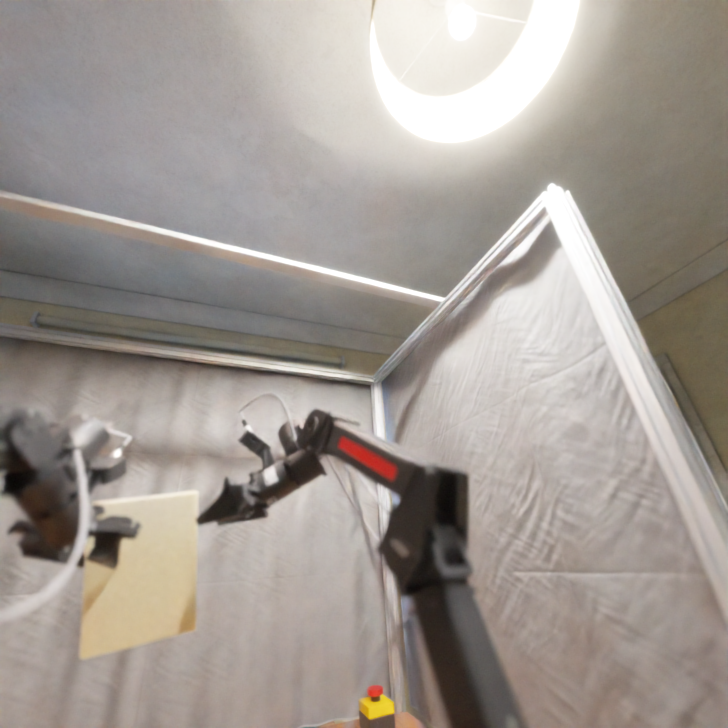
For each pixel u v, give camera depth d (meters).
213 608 0.908
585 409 0.618
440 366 1.042
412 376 1.211
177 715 0.793
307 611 0.990
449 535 0.381
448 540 0.375
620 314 0.548
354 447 0.486
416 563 0.343
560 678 0.577
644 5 0.900
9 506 0.845
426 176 1.306
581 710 0.541
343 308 1.983
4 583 0.773
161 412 1.080
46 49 0.913
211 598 0.919
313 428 0.554
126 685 0.774
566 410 0.647
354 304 1.957
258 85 1.021
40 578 0.805
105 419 1.010
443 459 0.974
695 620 0.435
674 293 1.917
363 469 0.459
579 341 0.642
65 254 1.529
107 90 1.006
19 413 0.373
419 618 0.340
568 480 0.613
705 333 1.769
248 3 0.863
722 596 0.378
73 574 0.838
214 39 0.922
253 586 0.958
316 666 0.932
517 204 1.435
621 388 0.553
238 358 1.208
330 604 1.020
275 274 1.716
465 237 1.575
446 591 0.333
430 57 0.984
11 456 0.360
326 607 1.010
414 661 0.326
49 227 1.402
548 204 0.690
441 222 1.496
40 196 1.282
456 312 1.015
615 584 0.523
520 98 0.804
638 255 1.730
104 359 1.076
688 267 1.815
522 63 0.811
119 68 0.962
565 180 1.348
